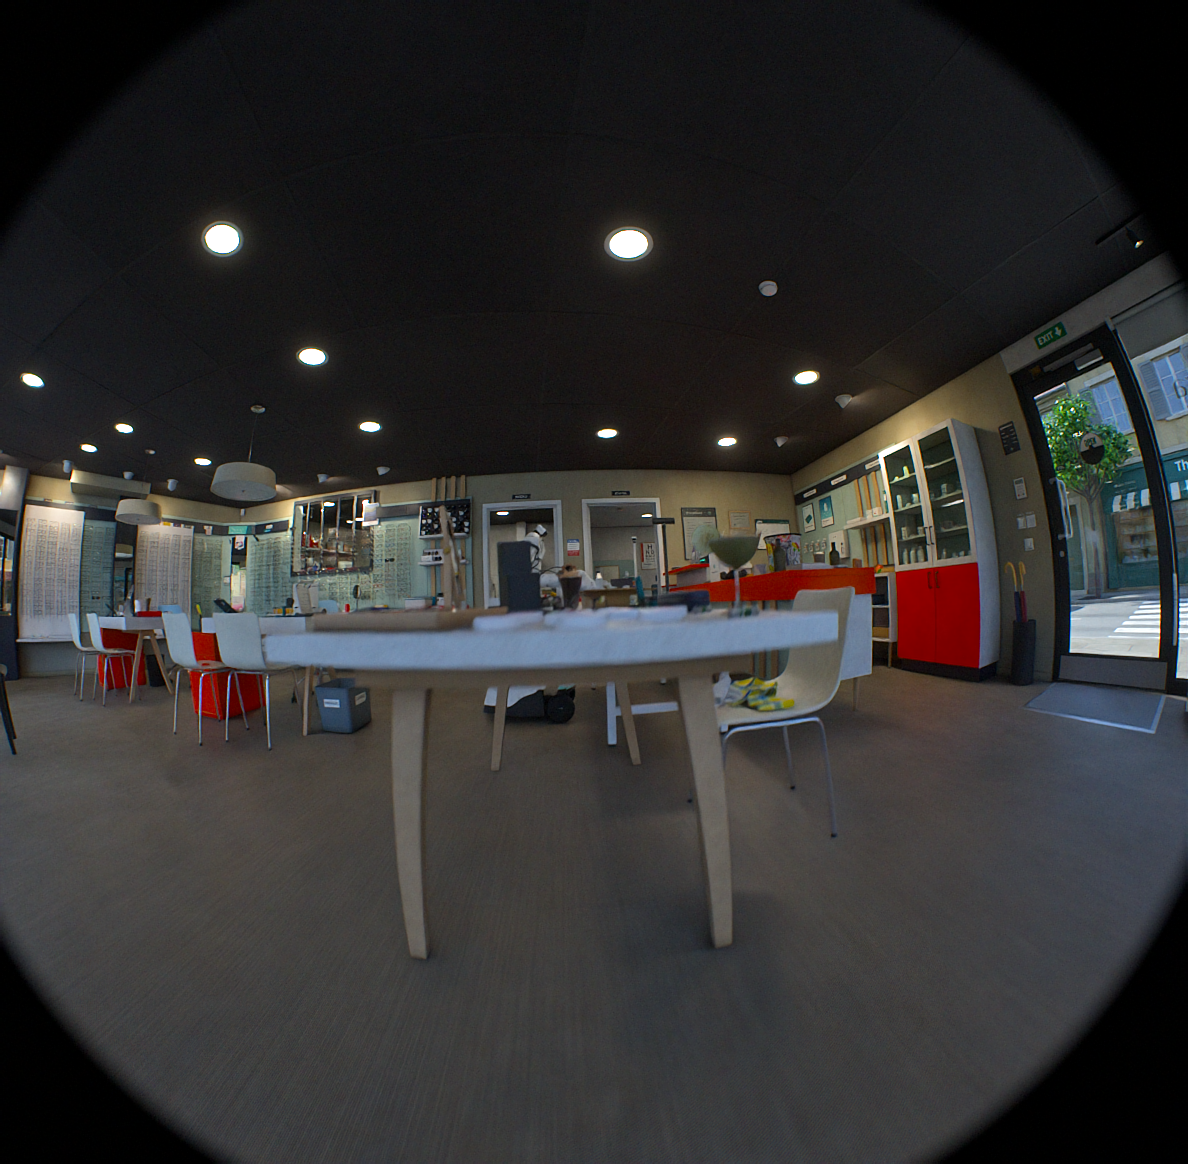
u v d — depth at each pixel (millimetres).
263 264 1042
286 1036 210
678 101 588
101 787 603
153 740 1241
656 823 1177
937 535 2331
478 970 532
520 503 4913
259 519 4777
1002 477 1666
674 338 2238
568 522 4936
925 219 735
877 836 788
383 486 4875
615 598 1671
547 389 2917
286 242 980
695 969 513
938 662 2191
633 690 3321
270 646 423
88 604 2125
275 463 3482
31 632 1197
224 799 986
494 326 2059
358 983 417
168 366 1350
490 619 513
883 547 3257
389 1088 187
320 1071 169
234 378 1834
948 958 259
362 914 645
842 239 1104
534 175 987
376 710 2693
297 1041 211
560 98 604
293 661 424
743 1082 206
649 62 429
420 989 447
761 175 876
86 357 743
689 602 802
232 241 801
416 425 3300
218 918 419
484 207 1138
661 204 1149
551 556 8117
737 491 5042
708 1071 248
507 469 4793
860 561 2041
